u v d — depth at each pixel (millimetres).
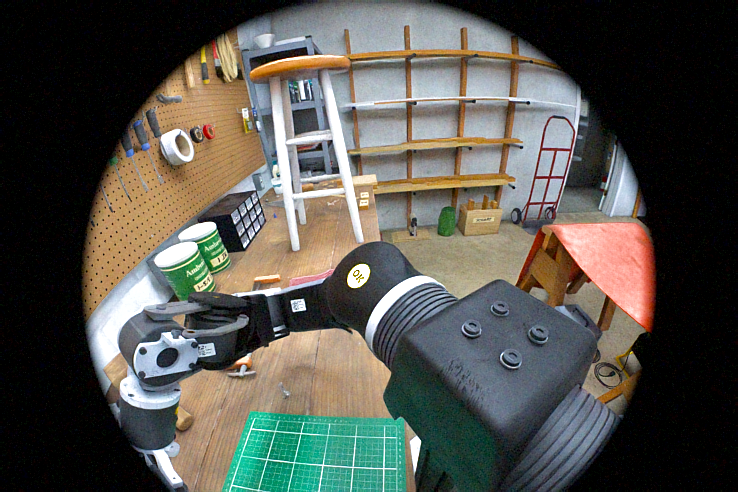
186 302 242
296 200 993
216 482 364
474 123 2391
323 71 678
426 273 2301
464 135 2463
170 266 666
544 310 170
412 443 775
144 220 687
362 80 2153
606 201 3003
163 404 190
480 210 2623
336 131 769
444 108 2309
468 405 126
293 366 551
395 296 227
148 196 702
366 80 2154
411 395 188
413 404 192
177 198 839
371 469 374
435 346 155
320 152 1726
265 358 574
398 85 2185
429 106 2299
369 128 2414
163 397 196
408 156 2508
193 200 931
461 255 2493
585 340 145
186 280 707
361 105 2060
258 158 1573
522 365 137
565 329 154
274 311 398
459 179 2561
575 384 141
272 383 519
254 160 1512
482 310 175
